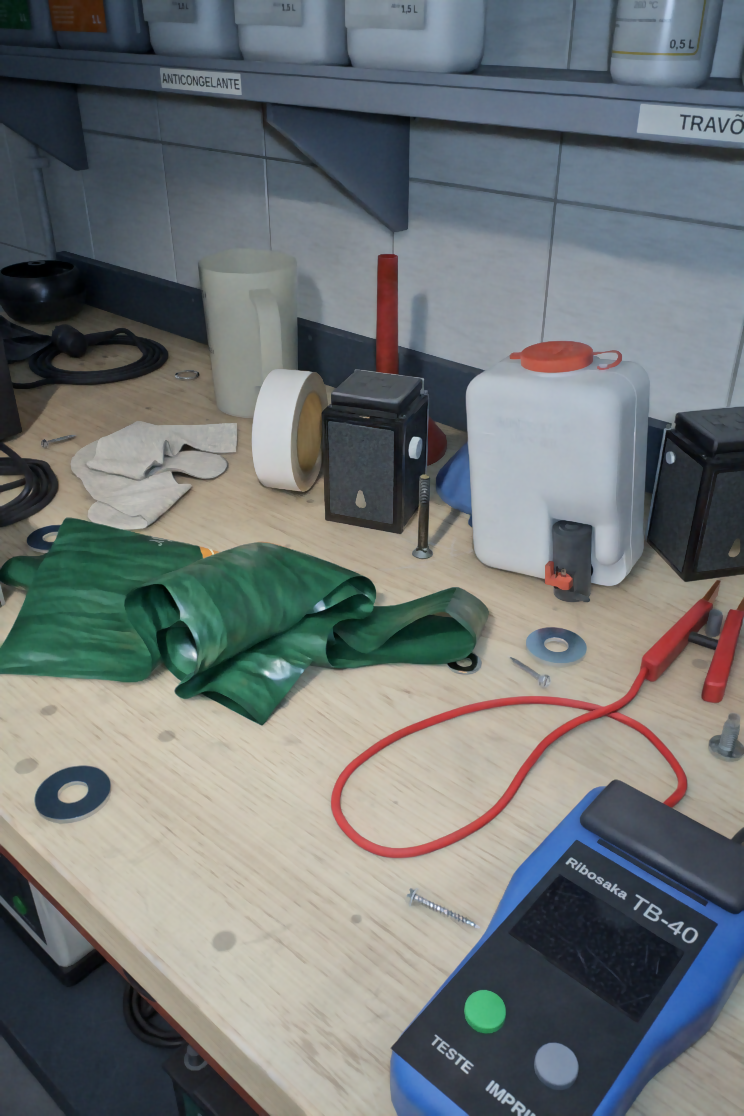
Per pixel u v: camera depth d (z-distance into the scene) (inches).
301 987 17.73
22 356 48.32
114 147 49.99
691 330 32.45
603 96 22.78
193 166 46.37
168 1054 44.15
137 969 19.07
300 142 32.90
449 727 24.03
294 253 44.04
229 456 38.12
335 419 31.06
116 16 37.49
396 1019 17.18
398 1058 15.19
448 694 25.17
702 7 23.19
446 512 34.02
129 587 28.12
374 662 26.18
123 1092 42.62
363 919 19.04
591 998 16.01
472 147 35.39
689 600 29.10
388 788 22.18
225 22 33.80
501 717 24.37
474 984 16.23
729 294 31.08
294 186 42.34
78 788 22.16
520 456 27.52
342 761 22.96
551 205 34.15
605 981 16.25
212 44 33.97
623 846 18.70
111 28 37.70
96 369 46.94
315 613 26.68
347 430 31.07
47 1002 46.42
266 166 43.12
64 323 53.50
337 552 31.57
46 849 20.58
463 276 38.03
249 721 24.22
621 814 19.21
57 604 27.40
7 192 59.09
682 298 32.22
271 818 21.37
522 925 17.22
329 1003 17.45
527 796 21.97
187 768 22.74
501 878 19.93
